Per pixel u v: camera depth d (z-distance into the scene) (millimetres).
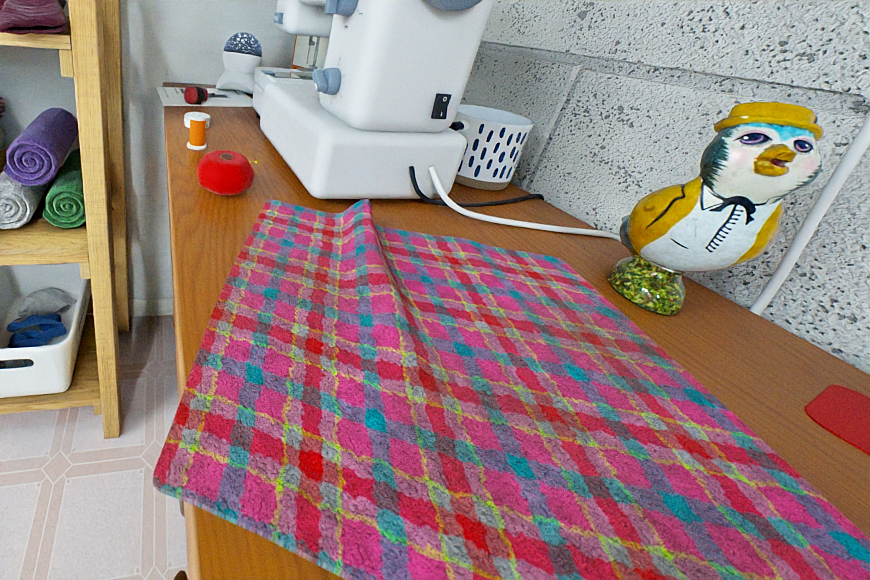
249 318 250
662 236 280
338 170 389
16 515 748
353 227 339
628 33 407
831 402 233
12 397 817
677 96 369
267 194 426
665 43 378
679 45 368
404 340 232
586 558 150
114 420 865
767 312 314
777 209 242
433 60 355
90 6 510
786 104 237
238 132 619
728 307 311
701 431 204
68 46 527
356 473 171
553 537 156
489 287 299
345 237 340
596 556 151
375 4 336
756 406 227
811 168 226
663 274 296
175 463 171
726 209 251
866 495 186
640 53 397
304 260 312
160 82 940
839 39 281
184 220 362
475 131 465
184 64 931
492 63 571
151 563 702
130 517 761
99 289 706
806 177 228
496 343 248
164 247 1146
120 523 751
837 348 282
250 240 332
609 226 424
